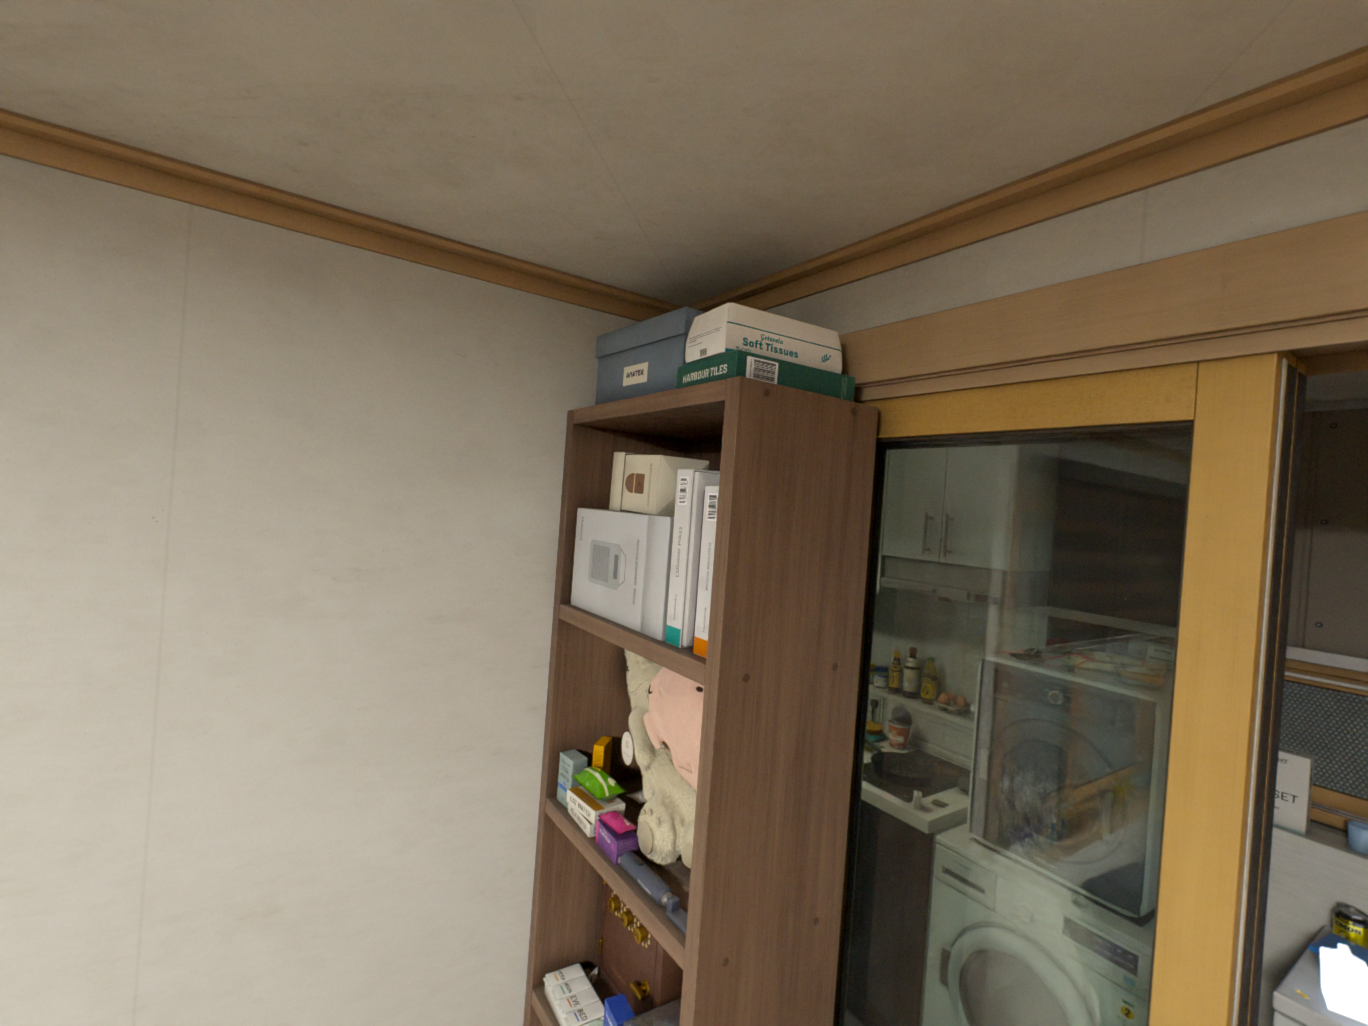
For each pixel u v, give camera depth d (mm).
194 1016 1012
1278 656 694
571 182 904
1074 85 635
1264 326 638
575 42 625
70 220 891
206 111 792
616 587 1134
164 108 792
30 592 885
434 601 1193
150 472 952
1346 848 1719
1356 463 1813
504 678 1277
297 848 1083
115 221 918
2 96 792
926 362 947
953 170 802
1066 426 801
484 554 1243
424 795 1198
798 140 762
